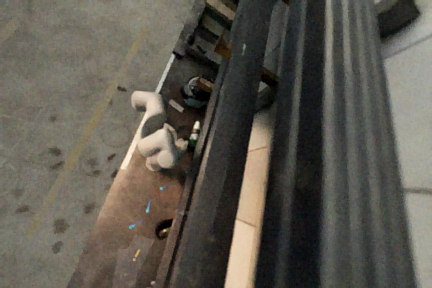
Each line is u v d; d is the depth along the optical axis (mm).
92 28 1873
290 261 167
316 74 228
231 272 758
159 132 578
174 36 2361
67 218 1453
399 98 416
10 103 1436
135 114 1896
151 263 957
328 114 189
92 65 1795
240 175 531
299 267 157
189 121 1256
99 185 1606
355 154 197
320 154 179
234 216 491
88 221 1514
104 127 1727
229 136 543
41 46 1621
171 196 1084
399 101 414
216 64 1423
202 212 449
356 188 182
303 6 328
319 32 254
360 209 177
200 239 431
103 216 900
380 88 288
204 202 457
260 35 735
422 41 415
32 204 1372
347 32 270
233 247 808
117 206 938
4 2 1559
